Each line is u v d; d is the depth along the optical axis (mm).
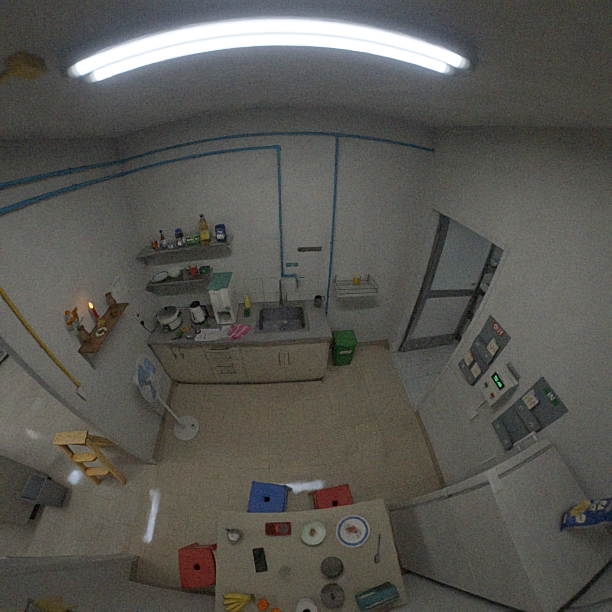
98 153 1147
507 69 337
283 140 1578
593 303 547
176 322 2170
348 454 2006
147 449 1713
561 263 702
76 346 1104
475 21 217
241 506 1563
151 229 1909
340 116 1464
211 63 536
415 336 2930
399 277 2536
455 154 1344
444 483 1552
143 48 279
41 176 689
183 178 1668
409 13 255
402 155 1680
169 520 1346
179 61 390
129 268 1811
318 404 2507
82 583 517
